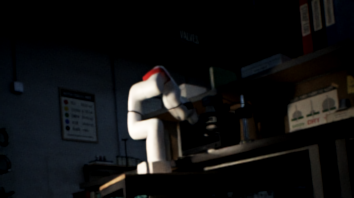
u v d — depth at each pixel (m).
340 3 2.181
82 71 5.371
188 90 2.842
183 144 2.905
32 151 4.789
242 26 7.353
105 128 5.508
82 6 5.489
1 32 4.713
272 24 7.379
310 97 2.497
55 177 4.943
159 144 2.037
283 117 2.616
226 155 1.935
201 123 2.796
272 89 2.633
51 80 5.058
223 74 3.110
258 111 2.736
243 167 2.379
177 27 4.852
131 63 5.940
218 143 2.700
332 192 4.980
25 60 4.864
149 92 2.106
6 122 4.627
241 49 7.765
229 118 2.891
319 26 2.172
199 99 2.690
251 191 3.619
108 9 5.752
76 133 5.189
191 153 2.858
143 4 6.228
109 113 5.580
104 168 5.292
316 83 2.474
